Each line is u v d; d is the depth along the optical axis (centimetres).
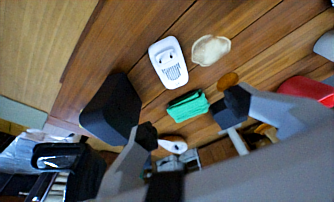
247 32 17.4
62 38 66.9
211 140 229.1
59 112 24.6
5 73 74.7
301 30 17.8
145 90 23.5
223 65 21.5
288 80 26.3
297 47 20.3
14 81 80.8
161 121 32.8
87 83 20.3
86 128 12.5
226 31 16.9
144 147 7.1
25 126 122.7
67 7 56.4
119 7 13.1
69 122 27.8
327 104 23.2
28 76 80.3
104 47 16.3
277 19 16.3
